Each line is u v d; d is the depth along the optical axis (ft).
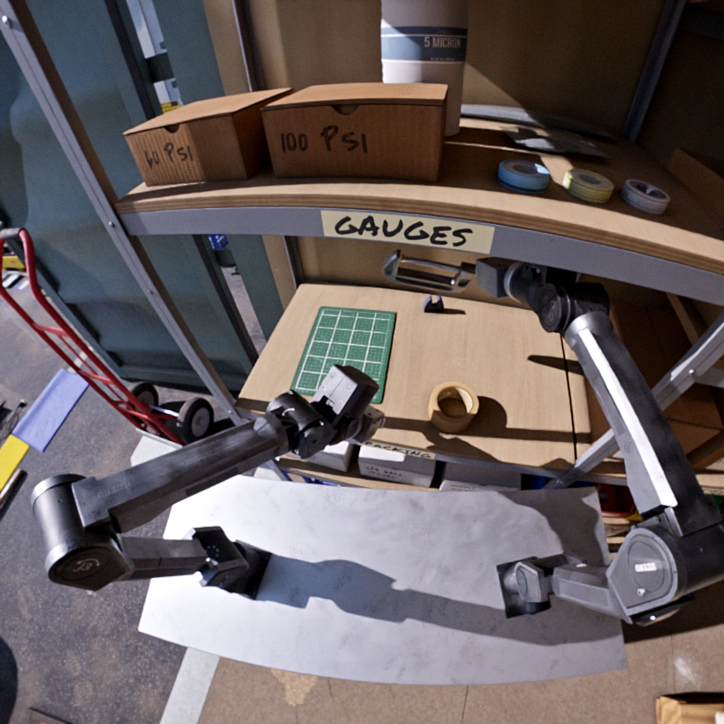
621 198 0.984
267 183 1.086
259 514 2.023
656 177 1.176
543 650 1.409
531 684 2.981
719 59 1.145
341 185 1.022
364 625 1.587
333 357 2.757
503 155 1.218
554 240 0.912
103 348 5.484
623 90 1.481
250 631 1.559
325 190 1.003
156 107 2.282
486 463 2.219
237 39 1.751
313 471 3.419
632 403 0.817
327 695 3.073
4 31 0.614
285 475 3.926
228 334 4.649
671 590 0.537
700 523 0.584
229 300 4.151
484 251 1.013
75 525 0.681
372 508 2.037
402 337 2.876
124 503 0.788
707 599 3.194
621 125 1.641
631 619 0.656
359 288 3.313
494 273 1.541
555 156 1.247
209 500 2.079
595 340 0.974
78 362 6.782
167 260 3.800
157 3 1.588
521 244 0.957
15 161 2.655
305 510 2.040
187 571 1.202
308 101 0.903
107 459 5.184
